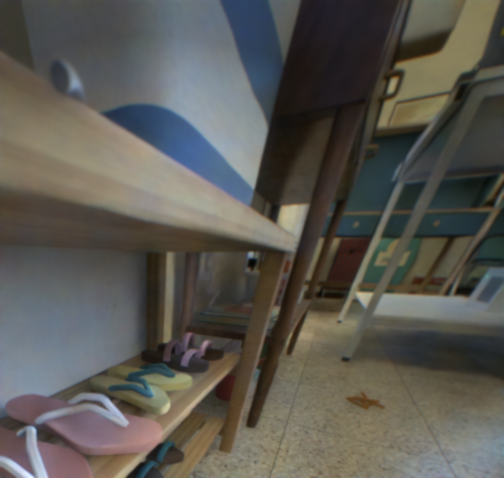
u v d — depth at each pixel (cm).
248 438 74.7
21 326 36.3
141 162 9.3
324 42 38.3
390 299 165.6
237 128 26.4
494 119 99.0
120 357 58.7
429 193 93.6
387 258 312.1
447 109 87.7
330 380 111.7
